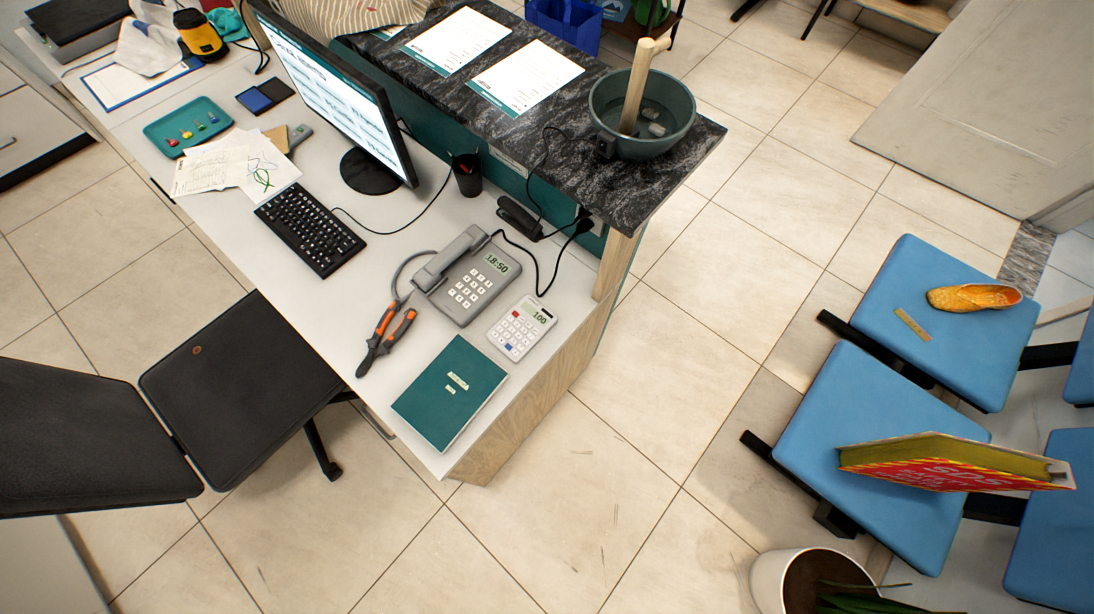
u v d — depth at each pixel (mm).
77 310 1801
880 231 1986
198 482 1051
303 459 1536
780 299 1826
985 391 1207
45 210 2037
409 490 1490
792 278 1873
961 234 1978
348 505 1469
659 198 736
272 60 1395
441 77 877
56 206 2048
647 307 1809
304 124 1240
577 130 809
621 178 756
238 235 1085
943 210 2041
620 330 1762
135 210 2038
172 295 1833
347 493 1486
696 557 1401
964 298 1329
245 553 1405
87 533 1431
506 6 2786
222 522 1446
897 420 1171
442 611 1335
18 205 2051
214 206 1126
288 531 1434
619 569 1386
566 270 1039
